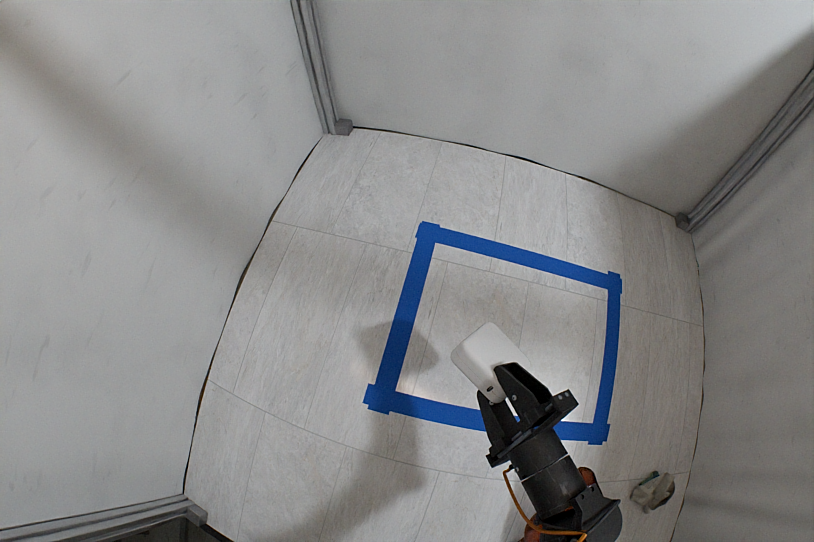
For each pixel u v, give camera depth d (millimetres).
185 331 452
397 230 673
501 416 317
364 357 558
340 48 585
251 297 608
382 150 780
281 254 652
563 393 245
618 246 655
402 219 685
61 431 146
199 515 350
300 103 652
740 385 343
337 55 605
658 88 412
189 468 425
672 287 602
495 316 589
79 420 184
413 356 559
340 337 574
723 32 207
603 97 507
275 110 575
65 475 126
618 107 512
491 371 323
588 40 403
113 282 271
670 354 527
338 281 623
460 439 489
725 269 491
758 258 365
